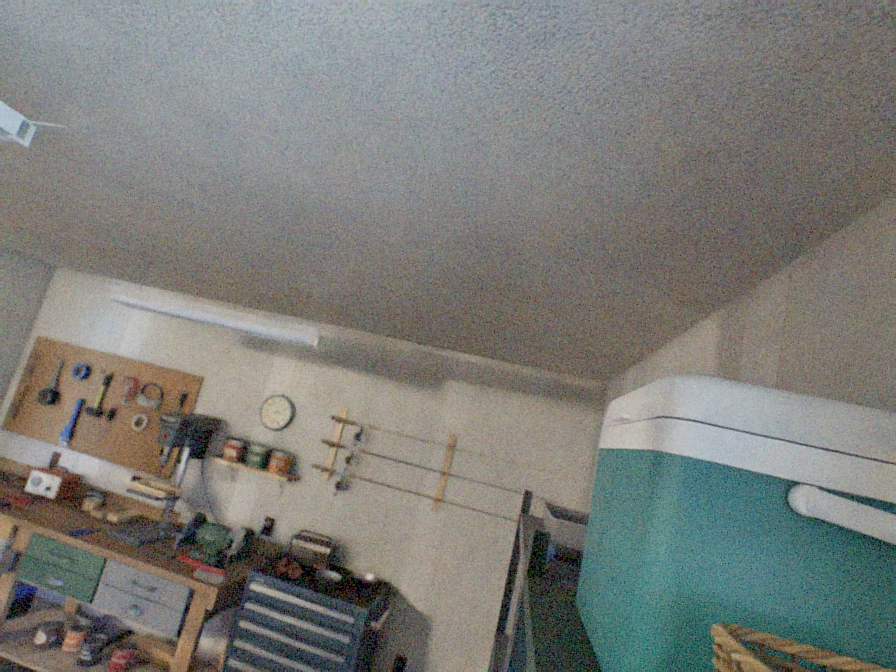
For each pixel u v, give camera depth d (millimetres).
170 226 1746
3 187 1772
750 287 1094
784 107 583
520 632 823
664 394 483
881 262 683
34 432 3279
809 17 471
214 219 1542
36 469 2966
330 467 2914
